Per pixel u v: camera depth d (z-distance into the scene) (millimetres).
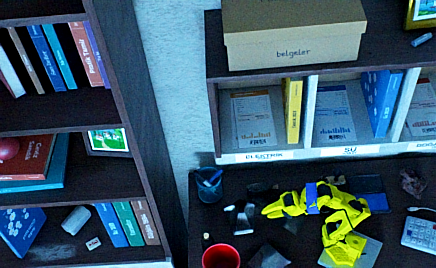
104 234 1713
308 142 1384
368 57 1191
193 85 1548
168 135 1726
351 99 1493
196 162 1847
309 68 1185
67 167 1486
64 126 1178
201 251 1671
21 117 1205
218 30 1286
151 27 1377
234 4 1161
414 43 1191
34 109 1217
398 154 1839
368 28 1248
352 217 1465
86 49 1155
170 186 1756
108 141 1470
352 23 1099
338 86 1525
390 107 1311
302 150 1407
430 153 1839
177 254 1813
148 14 1345
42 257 1680
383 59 1183
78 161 1496
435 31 1224
